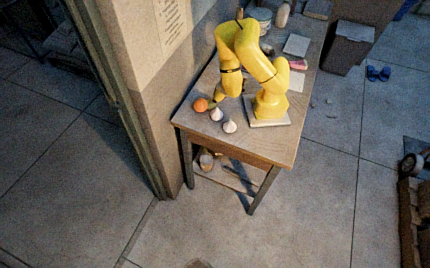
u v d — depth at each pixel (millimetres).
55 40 2358
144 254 1552
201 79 1257
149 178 1402
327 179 1861
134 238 1607
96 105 2274
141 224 1659
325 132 2117
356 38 2163
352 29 2243
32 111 2227
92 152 1982
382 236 1626
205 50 1270
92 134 2084
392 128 2148
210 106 1144
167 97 1029
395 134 2111
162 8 755
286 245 1589
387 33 2993
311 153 1993
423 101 2339
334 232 1638
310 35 1494
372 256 1556
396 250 1579
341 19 2359
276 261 1535
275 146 1027
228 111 1135
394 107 2292
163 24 793
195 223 1667
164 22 795
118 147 2012
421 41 2898
